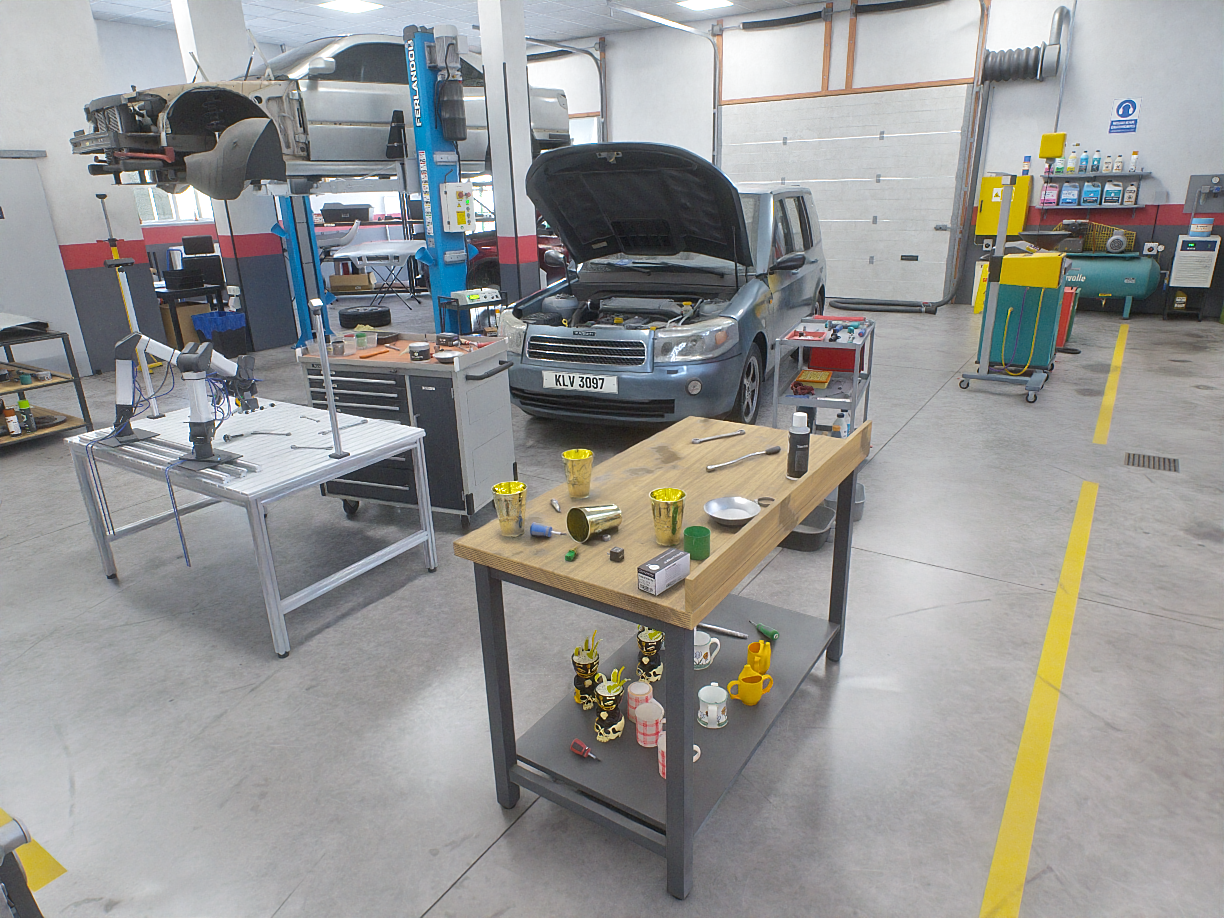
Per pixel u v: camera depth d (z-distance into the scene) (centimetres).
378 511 440.3
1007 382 671.2
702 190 499.6
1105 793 226.5
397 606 339.2
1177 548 370.5
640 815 202.5
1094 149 945.6
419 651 305.7
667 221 536.7
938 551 374.3
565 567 184.8
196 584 363.7
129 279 816.9
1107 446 509.2
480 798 231.3
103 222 788.1
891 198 1078.8
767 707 240.9
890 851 209.1
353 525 422.8
